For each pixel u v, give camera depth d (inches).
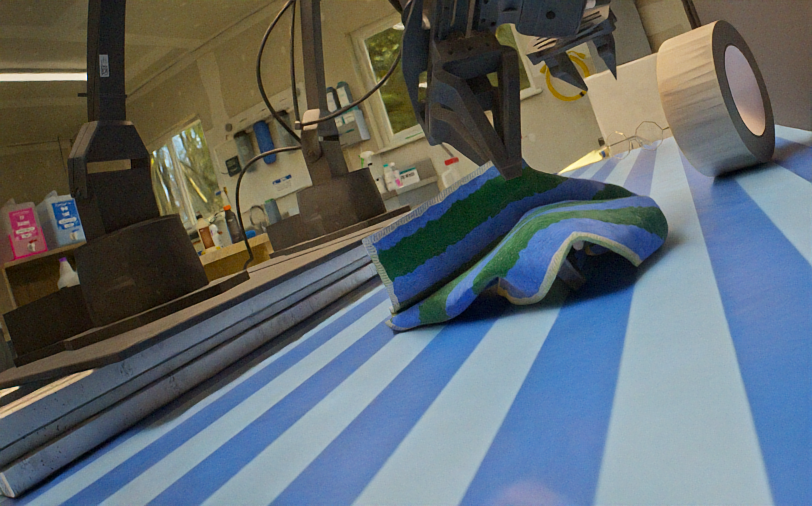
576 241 10.55
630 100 62.07
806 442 4.24
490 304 12.87
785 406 4.92
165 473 6.91
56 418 7.93
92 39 16.56
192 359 13.13
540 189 13.95
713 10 38.16
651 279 10.68
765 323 6.95
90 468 7.47
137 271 15.91
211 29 160.42
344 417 8.10
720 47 18.39
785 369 5.61
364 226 31.04
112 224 16.42
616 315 9.32
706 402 5.55
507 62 14.15
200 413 10.06
